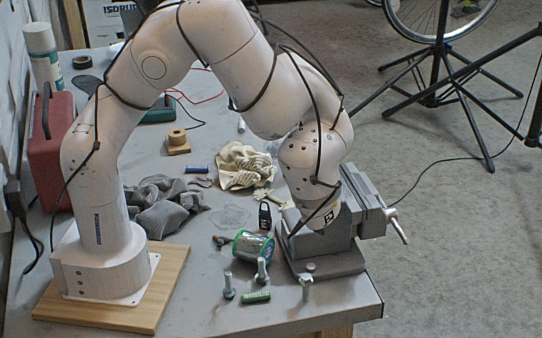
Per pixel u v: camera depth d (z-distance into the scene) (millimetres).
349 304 1059
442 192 2799
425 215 2671
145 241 1049
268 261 1137
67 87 1697
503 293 2305
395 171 2932
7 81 1393
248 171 1308
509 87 3402
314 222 965
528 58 3887
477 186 2832
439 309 2246
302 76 832
